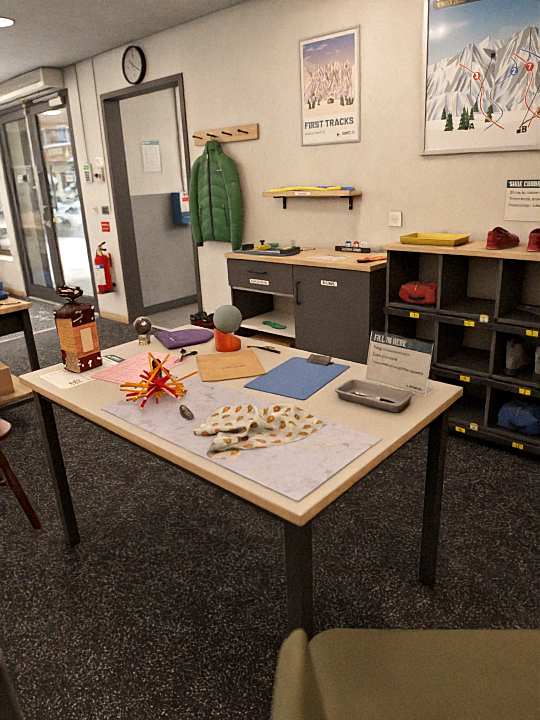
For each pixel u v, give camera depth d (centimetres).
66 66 483.9
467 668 98.4
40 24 350.3
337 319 297.4
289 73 325.3
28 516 217.0
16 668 154.1
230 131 368.7
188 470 132.6
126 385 154.8
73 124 502.6
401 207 301.0
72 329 179.8
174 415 148.1
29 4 309.0
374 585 181.4
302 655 66.4
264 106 345.4
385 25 276.6
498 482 236.8
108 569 194.8
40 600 180.6
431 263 295.3
